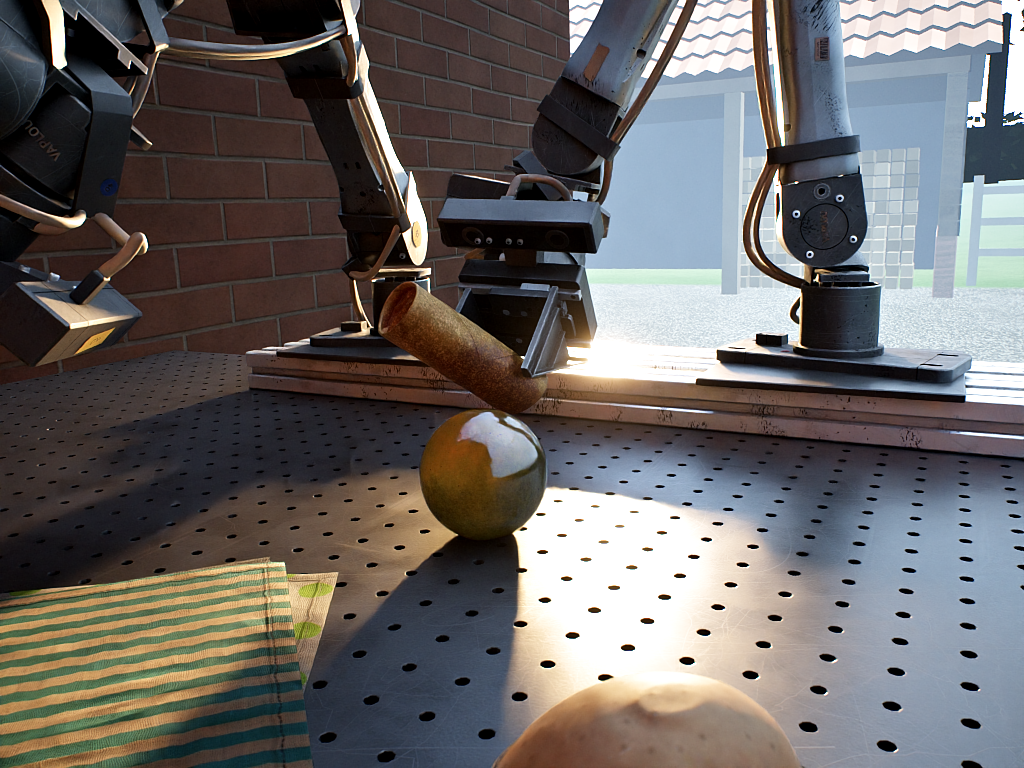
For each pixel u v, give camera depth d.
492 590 0.405
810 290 0.669
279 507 0.529
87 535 0.492
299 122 1.673
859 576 0.405
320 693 0.321
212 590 0.403
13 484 0.594
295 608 0.388
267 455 0.646
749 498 0.517
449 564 0.435
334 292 1.803
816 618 0.366
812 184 0.643
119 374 1.013
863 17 8.896
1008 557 0.421
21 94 0.360
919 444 0.602
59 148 0.394
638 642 0.351
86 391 0.922
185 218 1.435
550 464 0.599
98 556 0.466
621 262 14.119
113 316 0.434
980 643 0.341
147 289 1.375
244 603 0.388
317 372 0.860
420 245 0.855
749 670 0.327
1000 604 0.373
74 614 0.383
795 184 0.646
